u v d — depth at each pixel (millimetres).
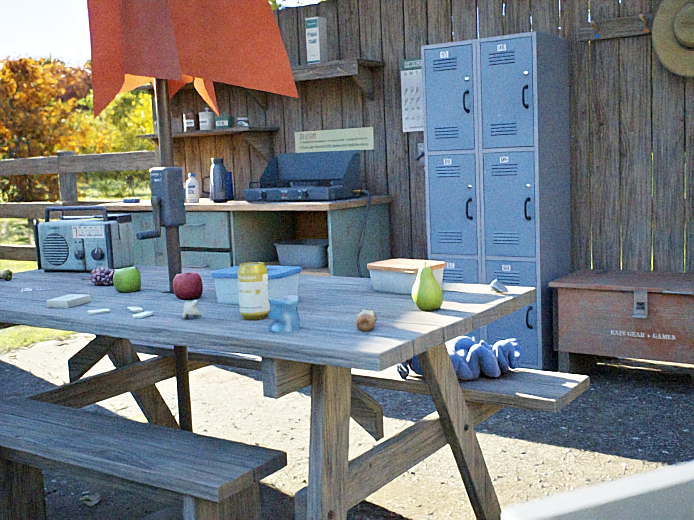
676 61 3704
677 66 3702
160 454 1914
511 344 2383
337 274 4365
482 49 3889
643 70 3894
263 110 5234
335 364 1517
